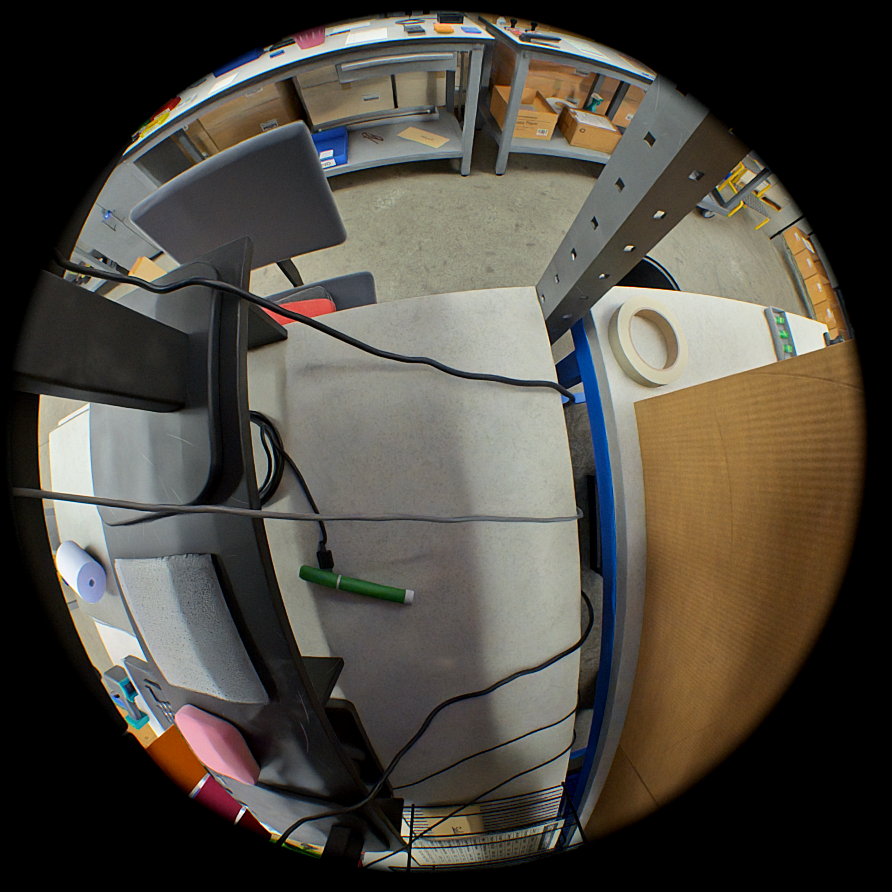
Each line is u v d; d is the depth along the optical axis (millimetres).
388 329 361
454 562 352
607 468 393
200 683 200
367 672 347
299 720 209
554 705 344
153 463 203
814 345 361
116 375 131
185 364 203
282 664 211
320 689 275
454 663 348
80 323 94
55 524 1085
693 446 254
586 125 937
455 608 350
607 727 344
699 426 241
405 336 361
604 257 216
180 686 202
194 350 206
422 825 330
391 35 435
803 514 115
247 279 231
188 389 205
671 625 279
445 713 345
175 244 463
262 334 329
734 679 148
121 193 674
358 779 214
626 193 147
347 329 361
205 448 203
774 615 126
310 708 209
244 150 321
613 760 333
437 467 356
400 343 361
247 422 228
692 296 363
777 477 145
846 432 74
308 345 361
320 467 356
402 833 327
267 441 358
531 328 361
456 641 349
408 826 316
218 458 209
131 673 310
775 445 146
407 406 358
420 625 350
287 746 207
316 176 442
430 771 339
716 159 76
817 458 103
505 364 359
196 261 223
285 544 353
